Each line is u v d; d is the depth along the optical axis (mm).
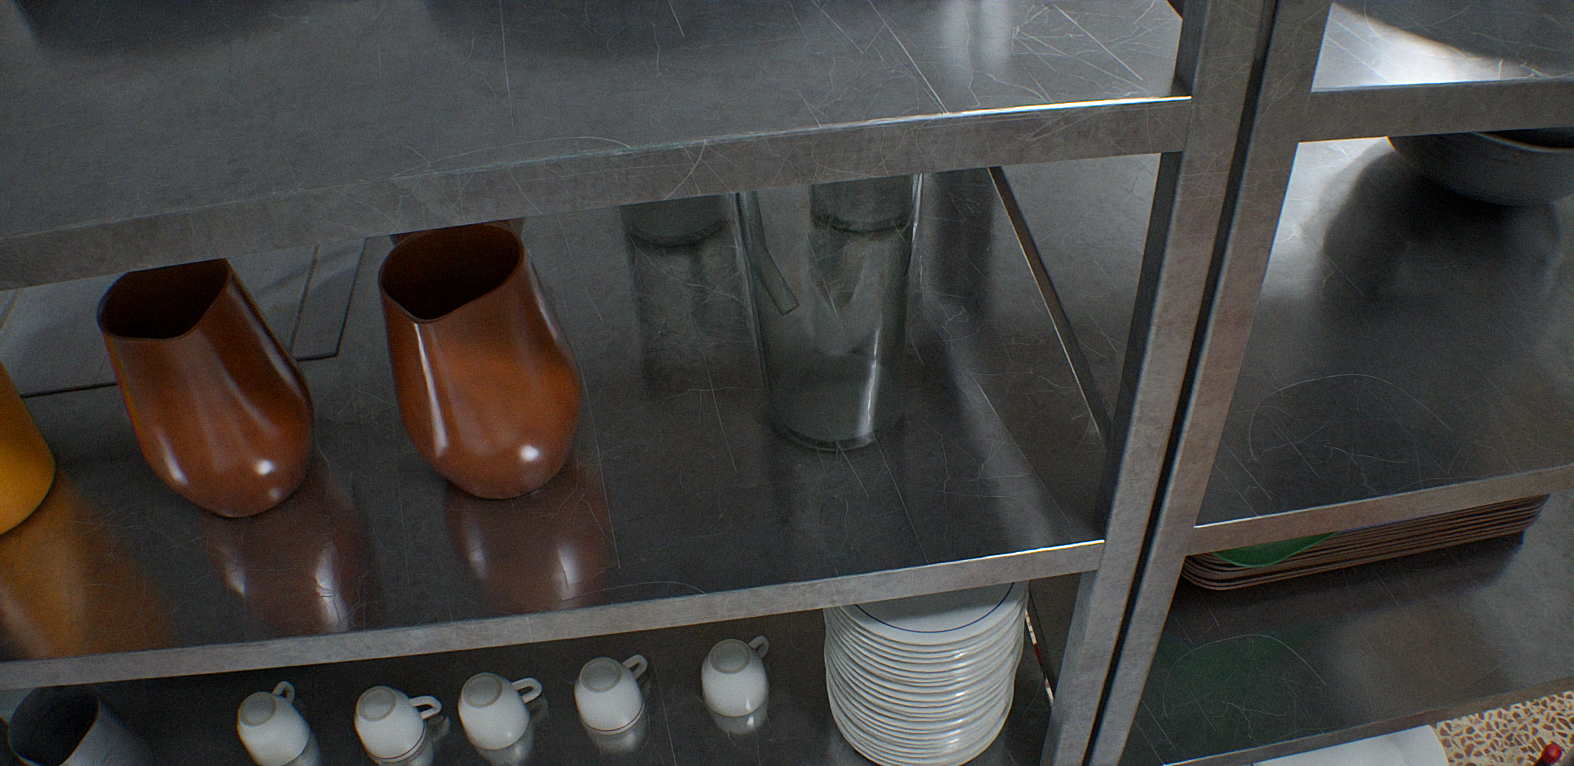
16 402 757
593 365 877
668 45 568
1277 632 1085
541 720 1043
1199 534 756
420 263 733
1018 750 1010
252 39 602
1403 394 831
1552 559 1127
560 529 765
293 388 750
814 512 770
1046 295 951
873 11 587
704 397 849
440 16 605
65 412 857
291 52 587
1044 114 519
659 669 1081
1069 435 812
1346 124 543
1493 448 789
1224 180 555
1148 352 630
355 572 741
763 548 750
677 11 595
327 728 1035
